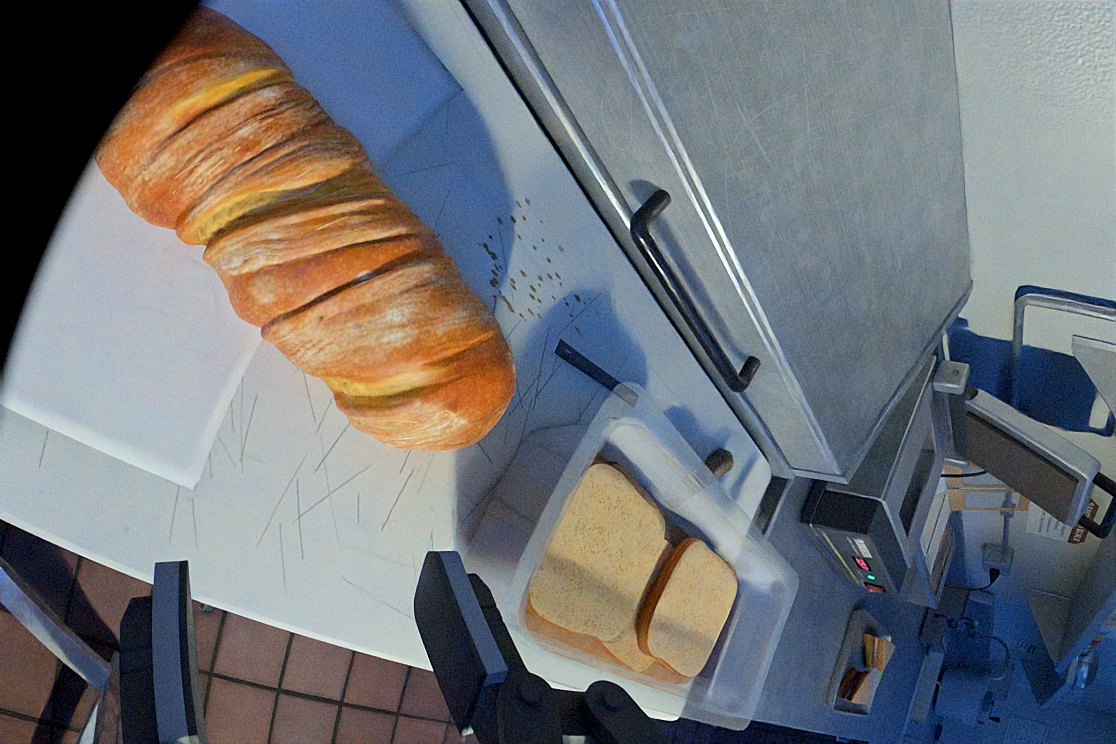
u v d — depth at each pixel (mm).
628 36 124
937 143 409
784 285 353
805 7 185
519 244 198
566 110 163
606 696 96
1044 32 318
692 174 222
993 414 798
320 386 120
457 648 77
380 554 182
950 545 1608
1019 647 3149
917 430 787
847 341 475
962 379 782
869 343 514
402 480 186
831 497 741
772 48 195
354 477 155
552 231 215
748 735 2658
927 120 372
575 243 236
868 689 1205
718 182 241
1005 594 2279
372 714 702
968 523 1688
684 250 287
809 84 240
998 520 1601
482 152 141
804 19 193
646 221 231
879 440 759
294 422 112
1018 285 723
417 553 207
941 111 379
